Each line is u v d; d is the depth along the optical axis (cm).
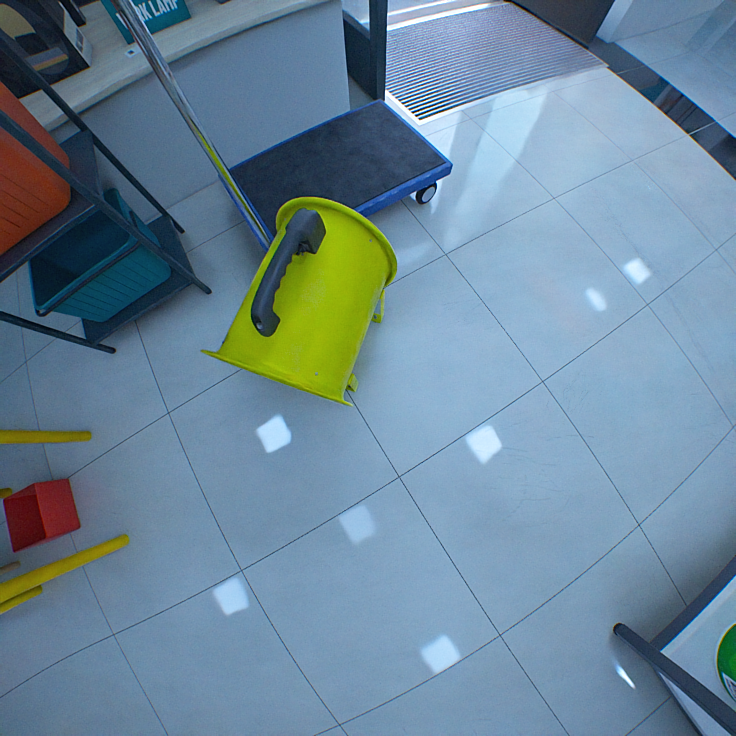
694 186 102.4
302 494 77.0
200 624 68.5
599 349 85.5
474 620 68.6
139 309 80.3
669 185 102.1
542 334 86.9
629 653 64.2
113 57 60.7
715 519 72.0
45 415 82.8
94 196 46.5
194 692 63.3
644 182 102.1
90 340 78.3
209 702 62.7
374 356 86.0
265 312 41.8
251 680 64.8
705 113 115.4
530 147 105.9
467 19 132.0
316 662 66.4
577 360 84.8
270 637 68.0
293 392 83.8
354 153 84.0
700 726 47.1
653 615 66.4
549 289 90.5
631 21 120.8
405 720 62.0
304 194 80.4
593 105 113.6
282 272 42.5
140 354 87.4
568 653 65.3
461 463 78.4
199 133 40.9
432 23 130.7
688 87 120.6
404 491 76.9
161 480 78.0
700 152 107.8
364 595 70.7
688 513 73.0
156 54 28.5
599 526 73.4
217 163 47.2
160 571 71.9
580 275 91.7
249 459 79.4
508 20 132.4
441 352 86.0
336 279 51.3
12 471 78.1
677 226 97.0
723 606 53.0
